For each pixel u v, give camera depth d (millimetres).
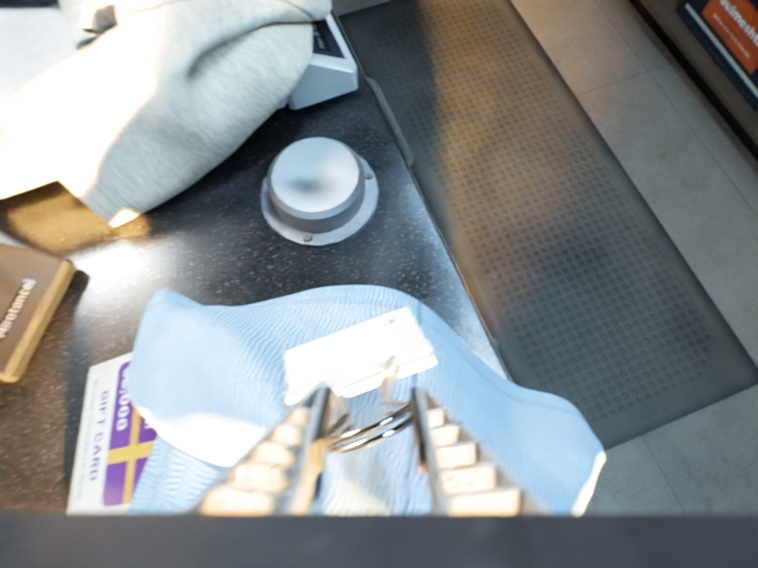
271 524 65
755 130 1405
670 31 1550
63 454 337
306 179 383
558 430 311
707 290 1331
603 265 1357
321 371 185
